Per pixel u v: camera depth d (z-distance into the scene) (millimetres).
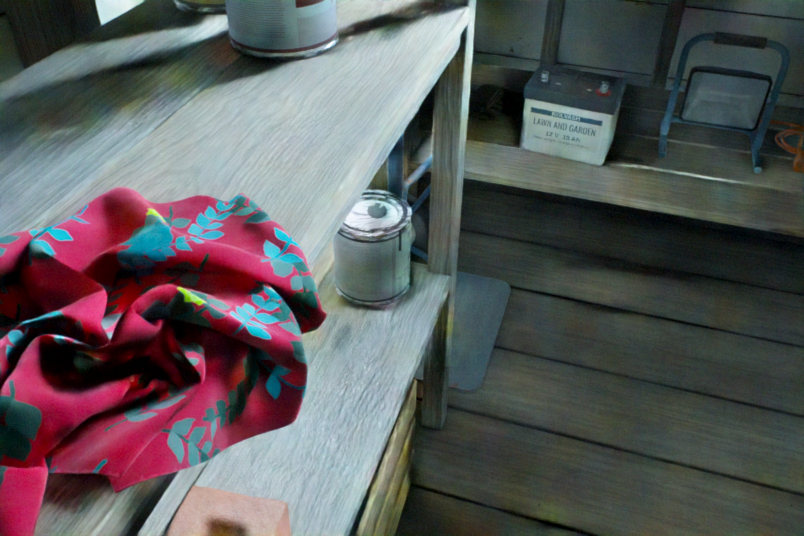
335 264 1028
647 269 1677
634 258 1708
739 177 1576
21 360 356
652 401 1370
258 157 569
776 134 1728
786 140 1706
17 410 331
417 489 1215
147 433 349
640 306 1577
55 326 381
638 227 1806
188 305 383
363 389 911
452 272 1089
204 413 380
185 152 574
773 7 1827
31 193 526
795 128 1738
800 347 1492
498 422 1327
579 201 1893
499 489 1217
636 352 1470
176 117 619
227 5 706
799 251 1737
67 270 421
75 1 741
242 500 715
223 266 441
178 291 383
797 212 1474
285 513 711
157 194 527
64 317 378
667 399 1374
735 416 1344
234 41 723
